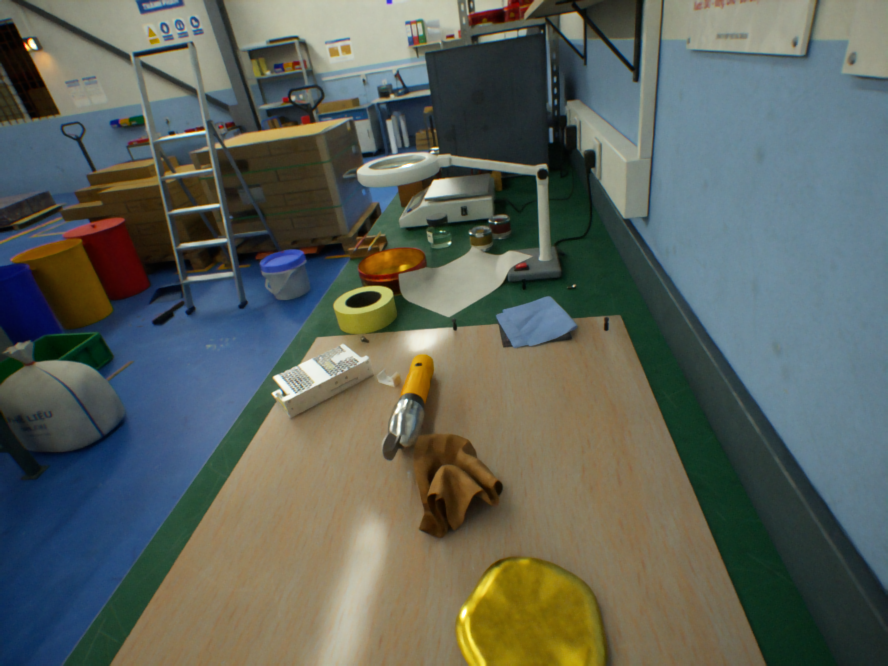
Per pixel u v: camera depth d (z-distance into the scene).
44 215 7.473
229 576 0.543
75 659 0.490
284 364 0.931
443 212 1.484
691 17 0.626
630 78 0.992
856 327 0.368
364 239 1.451
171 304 3.601
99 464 2.107
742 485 0.549
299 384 0.794
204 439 2.150
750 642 0.413
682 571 0.474
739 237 0.552
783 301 0.468
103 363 2.893
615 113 1.159
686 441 0.619
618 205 0.970
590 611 0.445
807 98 0.407
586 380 0.751
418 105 7.989
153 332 3.216
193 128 7.954
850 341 0.376
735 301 0.575
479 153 1.869
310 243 3.980
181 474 1.974
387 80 7.841
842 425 0.393
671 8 0.721
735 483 0.555
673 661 0.409
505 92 1.749
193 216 4.196
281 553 0.559
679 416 0.659
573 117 1.570
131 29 7.833
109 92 8.384
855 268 0.364
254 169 3.760
